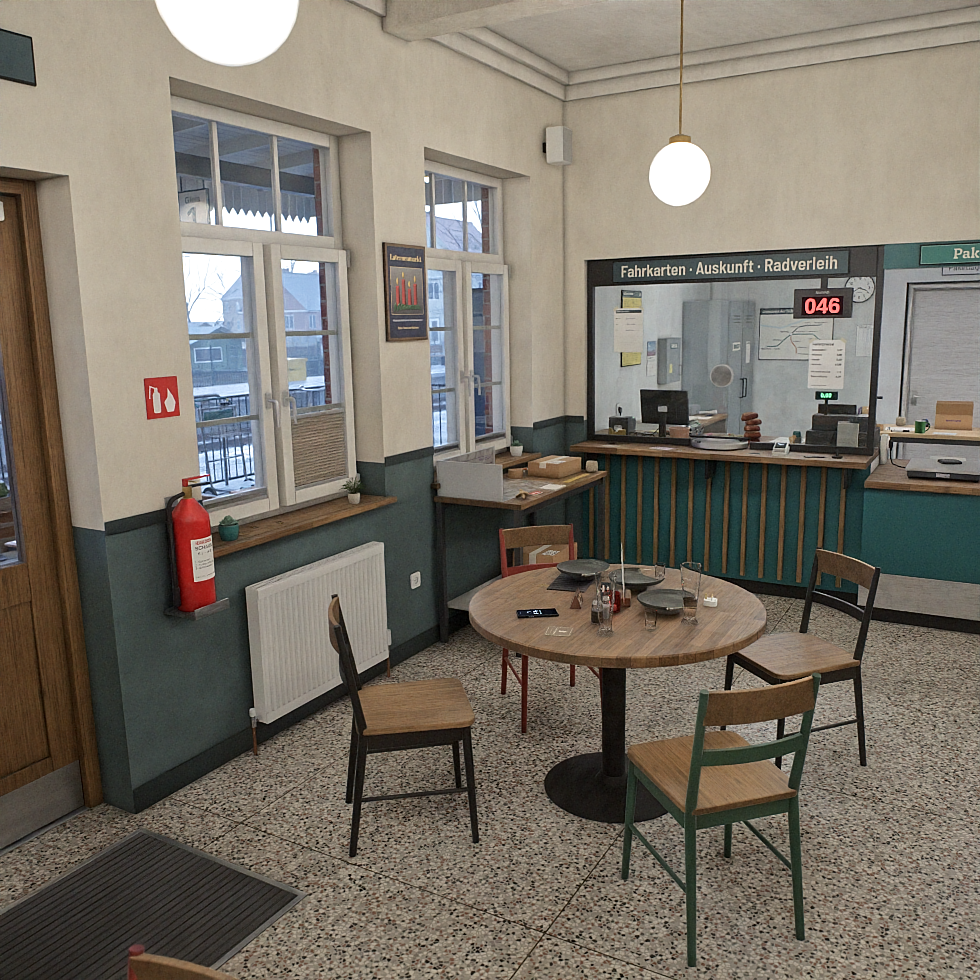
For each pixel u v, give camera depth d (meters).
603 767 3.445
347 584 4.183
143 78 3.110
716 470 5.831
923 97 4.896
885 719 3.992
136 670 3.287
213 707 3.636
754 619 3.120
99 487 3.094
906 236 5.060
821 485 5.496
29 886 2.901
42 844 3.141
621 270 5.983
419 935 2.642
